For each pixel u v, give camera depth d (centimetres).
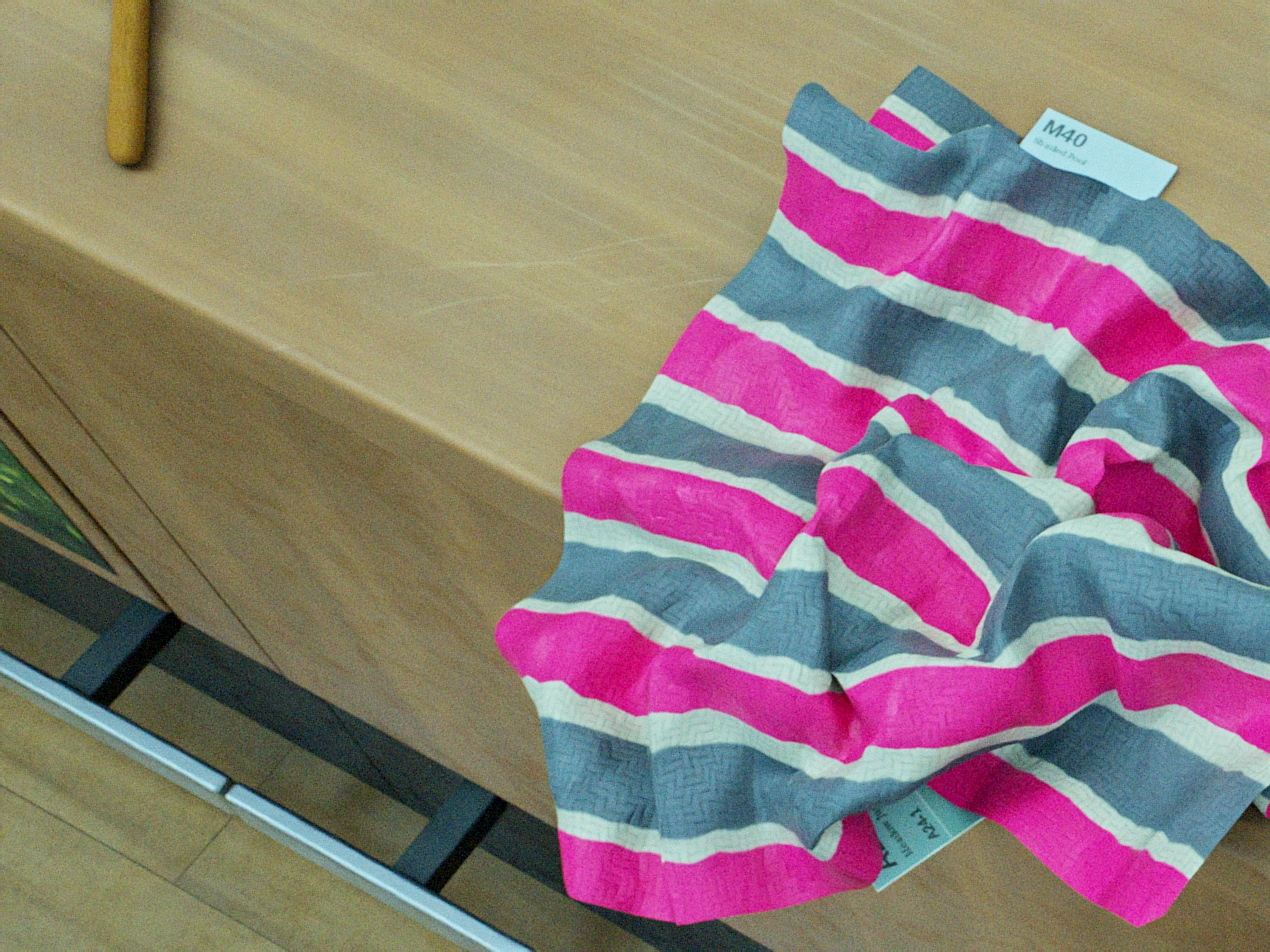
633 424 76.7
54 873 158.7
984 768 70.6
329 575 109.9
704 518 73.0
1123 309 71.0
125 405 104.8
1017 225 74.2
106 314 95.7
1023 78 83.0
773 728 68.7
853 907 108.3
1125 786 68.6
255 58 84.5
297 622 120.2
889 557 69.6
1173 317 72.3
